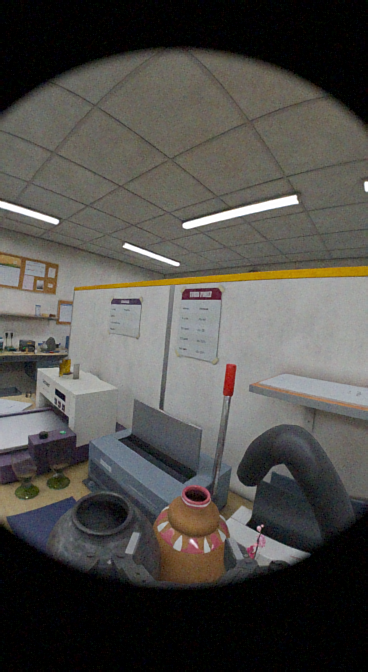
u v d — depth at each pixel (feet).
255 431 2.603
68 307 12.919
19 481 2.393
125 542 0.496
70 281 12.953
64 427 3.259
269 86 3.001
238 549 0.465
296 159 4.622
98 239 11.347
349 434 1.982
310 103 3.131
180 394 3.384
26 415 3.441
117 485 2.308
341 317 2.129
